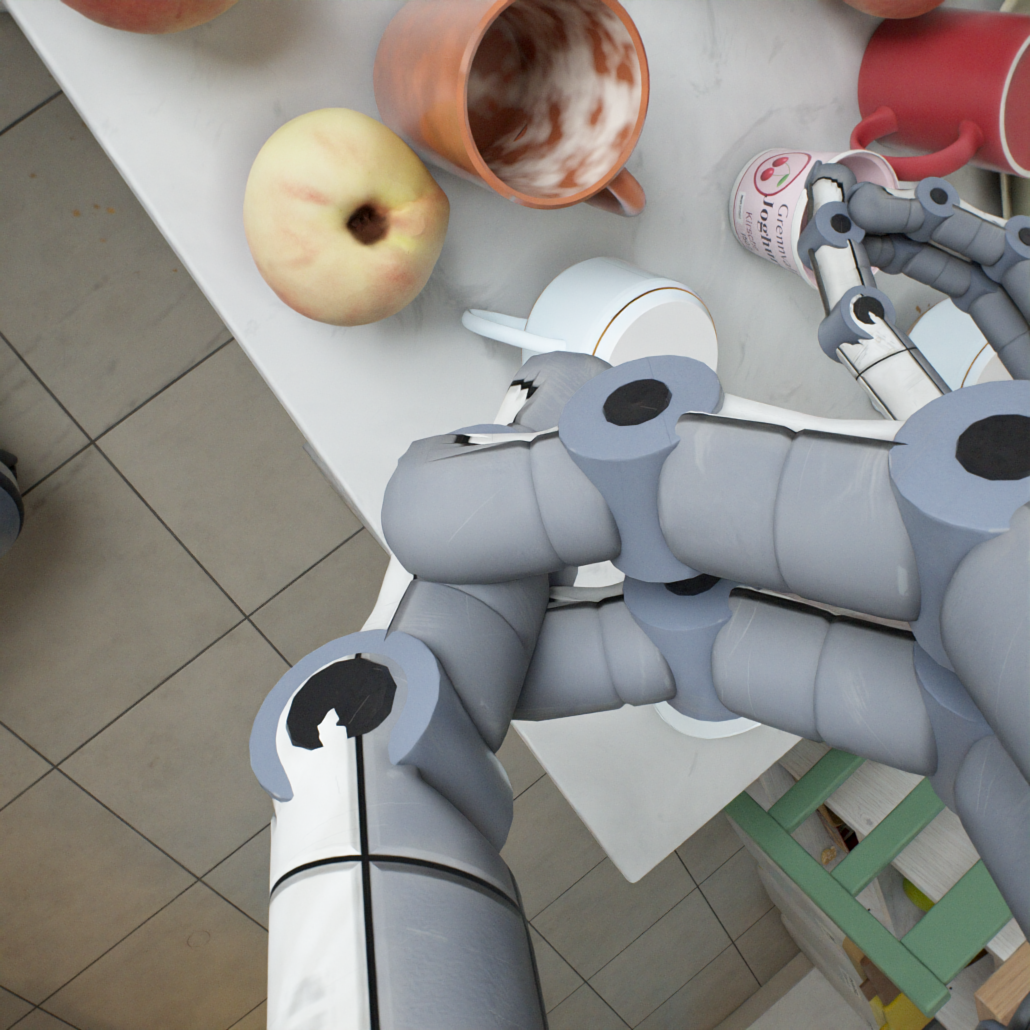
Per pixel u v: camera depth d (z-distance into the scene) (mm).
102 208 1047
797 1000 2598
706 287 545
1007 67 453
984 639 66
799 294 581
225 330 1175
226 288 418
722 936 2410
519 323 481
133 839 1426
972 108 474
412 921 73
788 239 487
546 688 111
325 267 364
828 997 2570
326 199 354
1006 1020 1004
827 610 98
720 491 85
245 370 1209
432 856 78
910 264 351
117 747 1347
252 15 375
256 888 1586
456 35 337
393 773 84
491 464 97
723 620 102
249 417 1238
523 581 107
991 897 924
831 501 78
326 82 400
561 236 487
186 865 1495
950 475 72
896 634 92
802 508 80
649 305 439
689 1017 2524
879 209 323
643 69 363
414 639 96
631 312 437
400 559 103
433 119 359
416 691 90
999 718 65
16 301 1044
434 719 88
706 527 87
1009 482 70
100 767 1347
